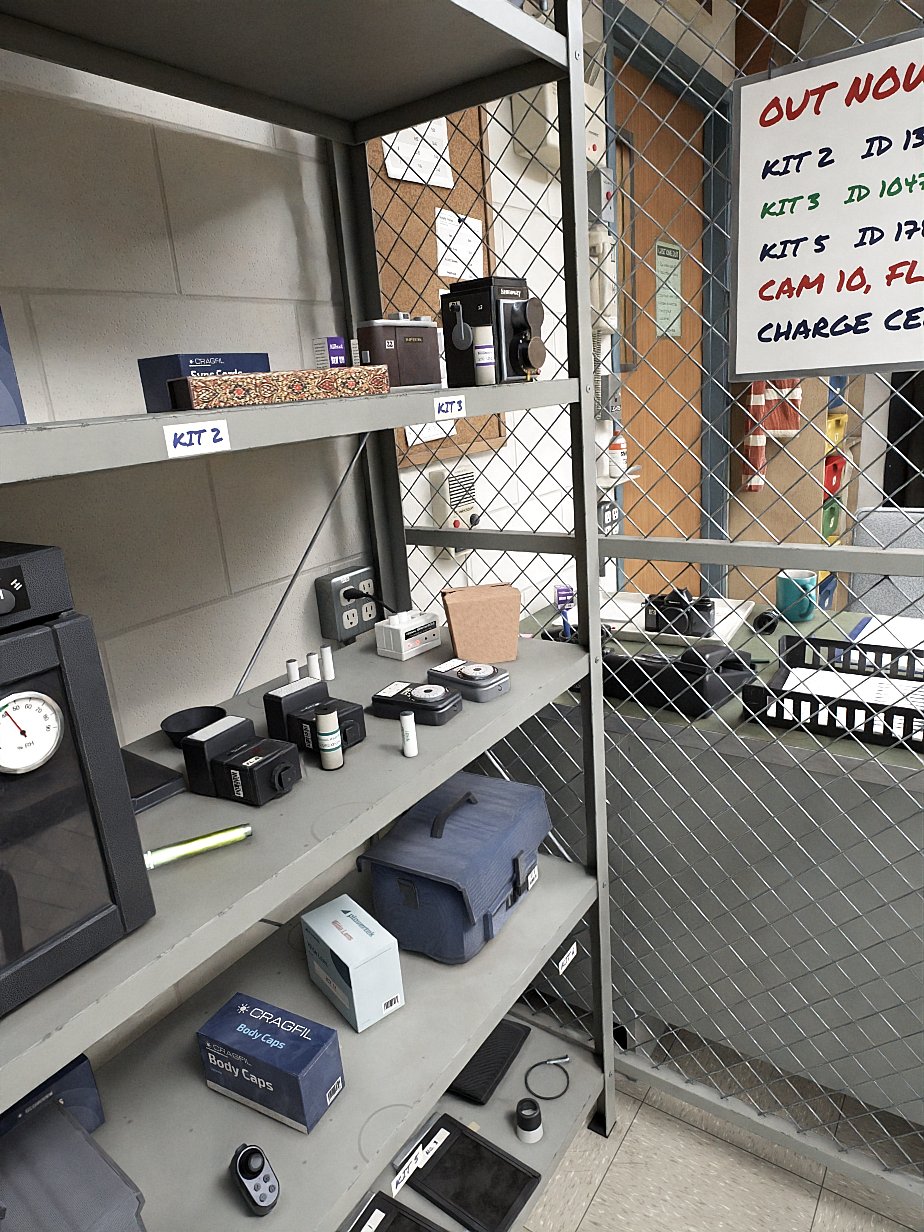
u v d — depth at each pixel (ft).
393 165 4.290
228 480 3.663
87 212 3.006
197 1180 2.662
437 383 3.654
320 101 3.436
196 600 3.584
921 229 2.630
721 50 8.260
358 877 4.249
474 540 4.100
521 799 3.958
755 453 9.271
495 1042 4.522
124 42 2.736
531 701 3.292
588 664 3.714
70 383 3.017
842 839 3.690
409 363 3.447
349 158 3.825
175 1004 3.711
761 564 3.292
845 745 3.668
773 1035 4.201
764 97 2.781
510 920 3.814
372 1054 3.109
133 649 3.348
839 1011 3.942
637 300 7.752
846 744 3.677
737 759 3.881
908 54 2.525
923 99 2.535
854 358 2.844
